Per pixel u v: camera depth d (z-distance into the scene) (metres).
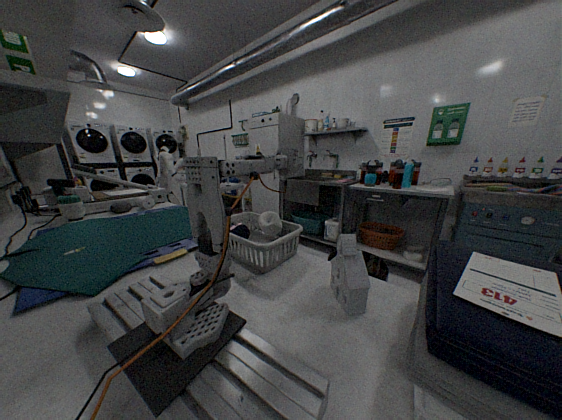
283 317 0.356
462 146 1.776
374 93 2.139
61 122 0.555
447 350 0.182
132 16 1.681
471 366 0.172
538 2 1.364
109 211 1.106
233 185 2.969
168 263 0.546
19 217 1.012
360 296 0.347
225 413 0.192
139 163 4.690
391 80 2.012
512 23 1.454
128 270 0.491
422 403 0.204
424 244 2.151
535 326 0.166
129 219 0.896
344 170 2.542
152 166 5.318
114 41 3.027
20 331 0.334
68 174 1.329
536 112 1.468
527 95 1.478
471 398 0.172
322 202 2.354
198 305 0.272
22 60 0.296
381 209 2.368
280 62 2.839
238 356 0.247
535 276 0.235
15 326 0.344
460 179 1.835
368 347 0.298
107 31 2.789
